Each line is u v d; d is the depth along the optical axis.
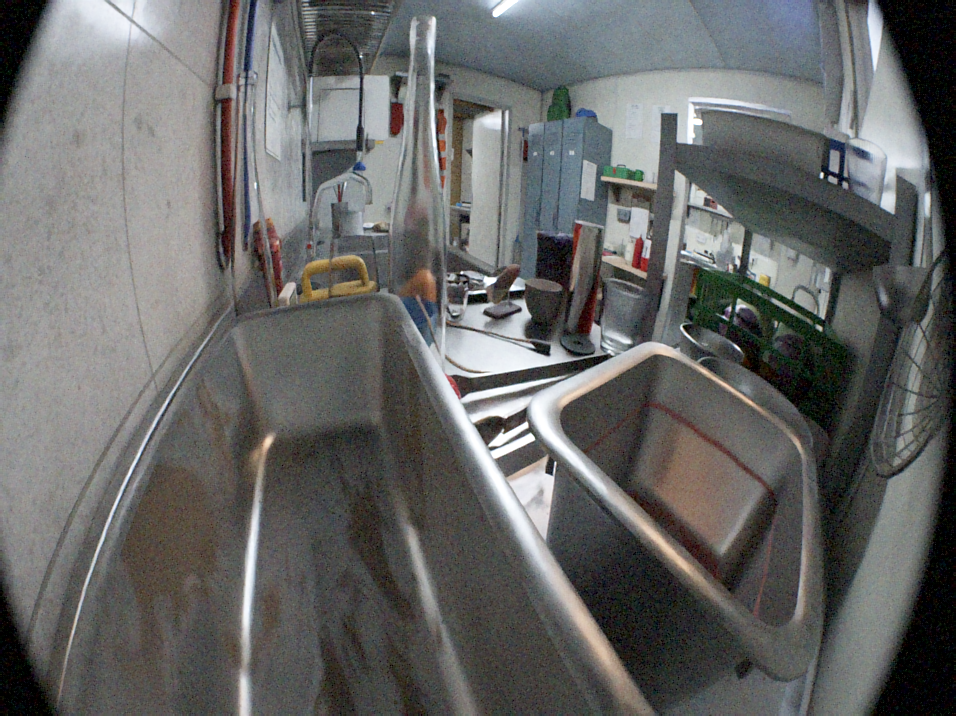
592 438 0.169
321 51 1.051
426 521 0.166
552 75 2.729
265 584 0.145
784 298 0.609
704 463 0.172
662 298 2.322
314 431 0.269
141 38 0.065
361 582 0.163
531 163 3.133
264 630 0.121
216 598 0.103
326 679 0.111
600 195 2.680
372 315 0.270
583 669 0.053
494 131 3.522
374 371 0.283
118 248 0.090
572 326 0.503
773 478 0.117
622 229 2.642
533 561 0.079
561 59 2.296
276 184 0.635
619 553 0.103
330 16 0.794
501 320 0.543
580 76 2.567
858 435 0.119
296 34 0.718
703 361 0.259
